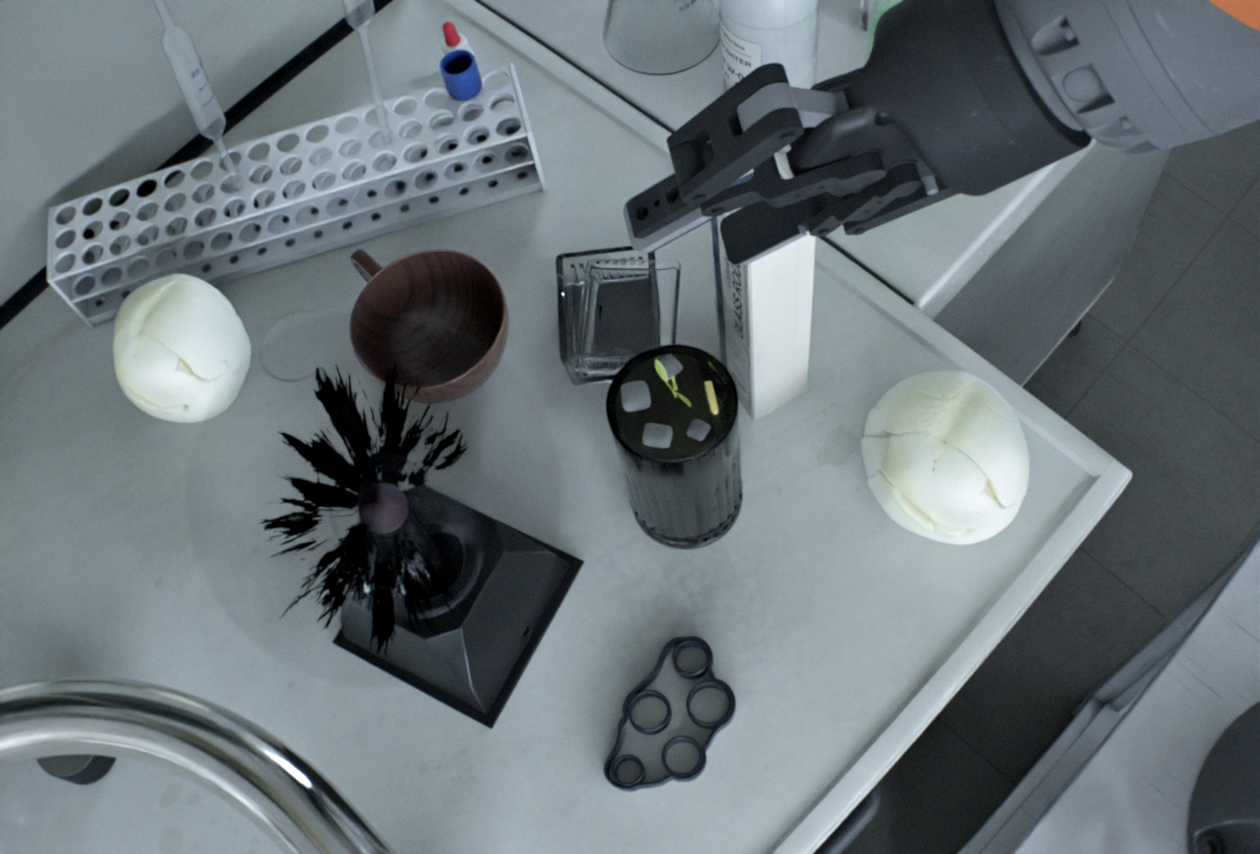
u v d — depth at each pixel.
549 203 0.948
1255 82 0.324
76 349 0.941
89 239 0.991
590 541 0.822
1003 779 1.564
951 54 0.376
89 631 0.831
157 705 0.690
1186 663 0.890
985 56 0.369
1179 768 0.856
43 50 0.833
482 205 0.948
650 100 0.983
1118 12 0.327
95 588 0.846
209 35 0.947
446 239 0.944
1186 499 1.703
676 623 0.790
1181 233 1.900
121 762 0.786
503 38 1.028
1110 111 0.351
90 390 0.921
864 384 0.850
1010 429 0.729
